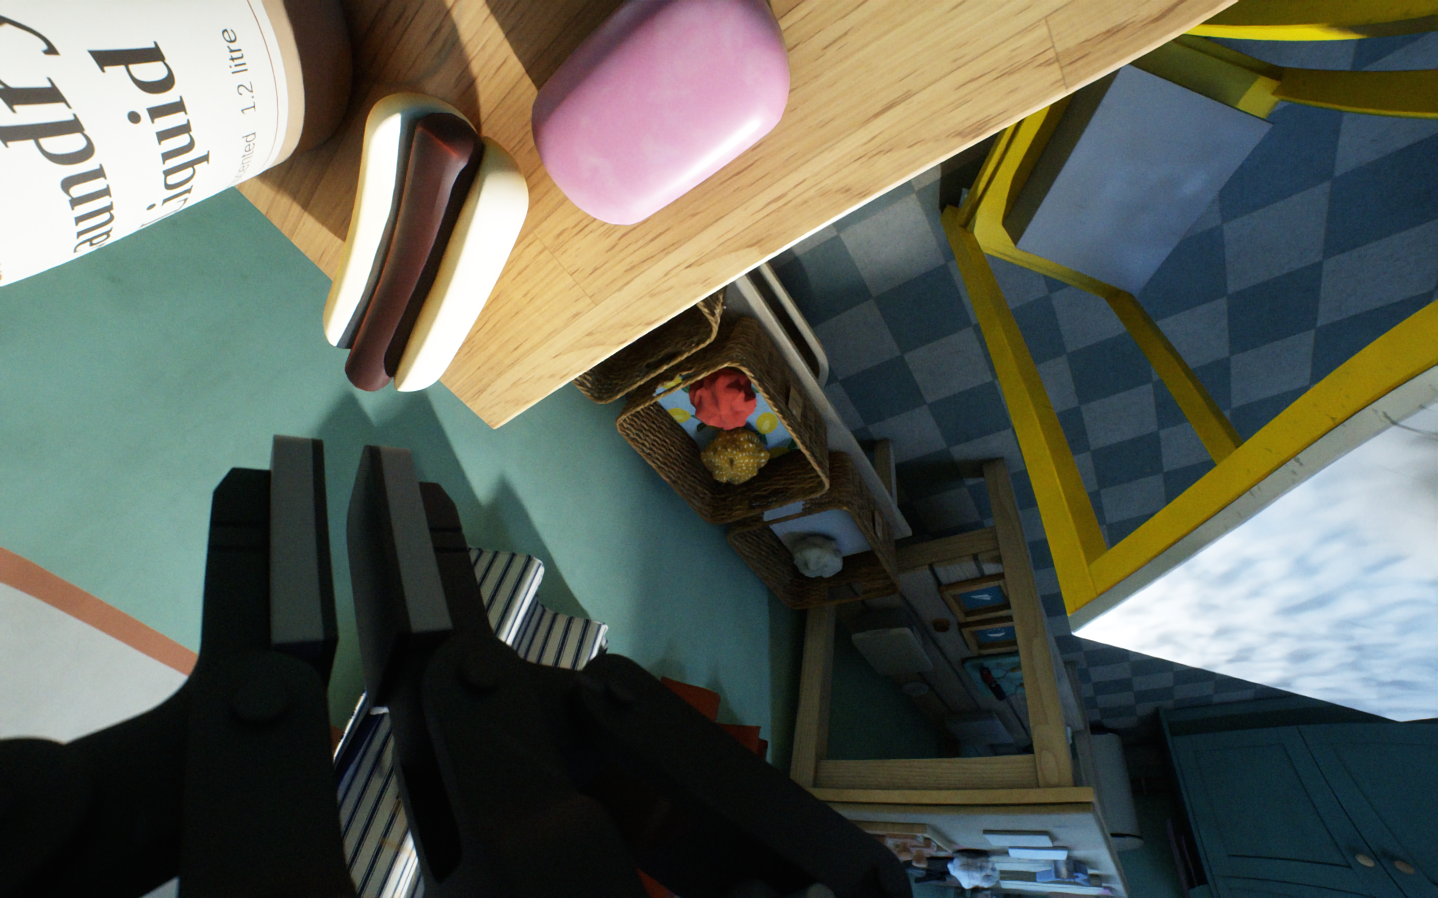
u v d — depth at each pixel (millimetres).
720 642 1105
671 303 225
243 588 53
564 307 238
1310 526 236
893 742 1710
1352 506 220
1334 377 214
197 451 477
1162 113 557
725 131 146
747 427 1007
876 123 157
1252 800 1699
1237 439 555
